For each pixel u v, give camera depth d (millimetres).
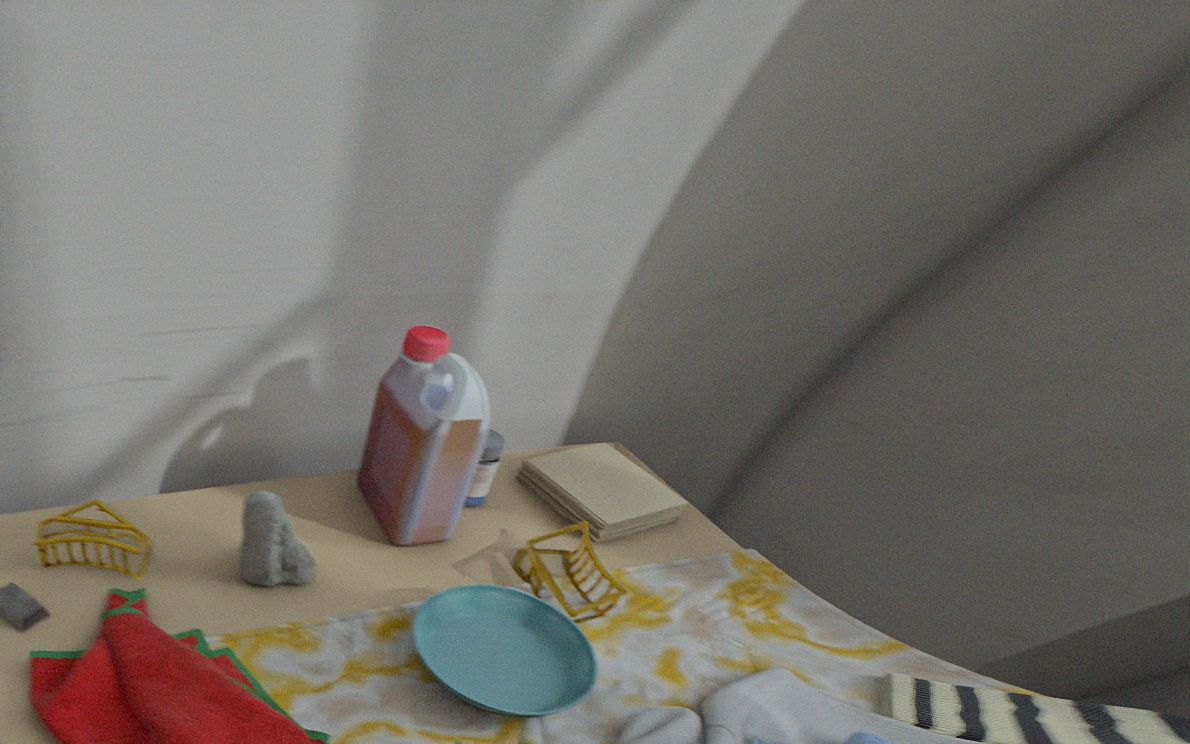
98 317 624
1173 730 536
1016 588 809
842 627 620
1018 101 740
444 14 528
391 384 643
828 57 648
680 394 853
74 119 506
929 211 782
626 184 648
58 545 671
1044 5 695
